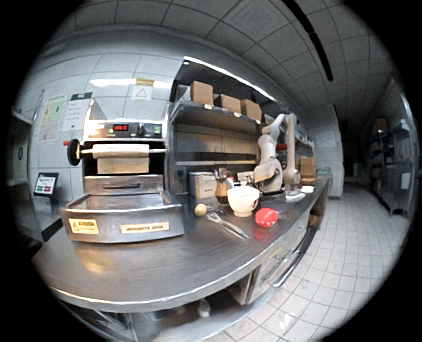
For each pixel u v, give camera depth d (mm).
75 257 68
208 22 683
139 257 163
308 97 2067
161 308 71
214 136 984
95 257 107
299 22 399
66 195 342
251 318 272
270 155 439
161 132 408
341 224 1006
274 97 1686
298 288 419
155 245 219
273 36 784
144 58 629
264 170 377
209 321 223
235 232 293
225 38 947
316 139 2541
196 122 794
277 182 386
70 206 126
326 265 503
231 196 394
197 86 609
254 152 1258
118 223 186
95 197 240
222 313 284
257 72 1439
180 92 823
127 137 339
